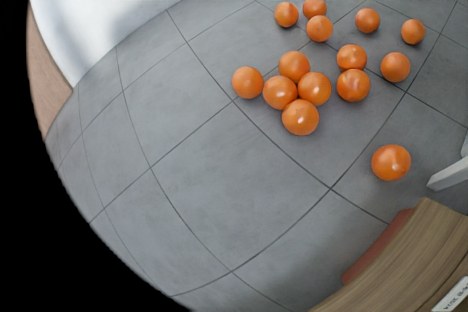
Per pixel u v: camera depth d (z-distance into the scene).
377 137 0.438
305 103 0.413
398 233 0.203
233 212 0.285
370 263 0.170
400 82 0.550
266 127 0.438
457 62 0.611
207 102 0.462
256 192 0.328
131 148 0.311
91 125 0.289
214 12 0.718
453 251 0.156
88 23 0.391
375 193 0.344
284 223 0.287
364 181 0.364
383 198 0.336
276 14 0.634
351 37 0.663
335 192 0.345
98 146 0.258
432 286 0.108
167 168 0.314
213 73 0.527
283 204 0.317
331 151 0.411
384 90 0.530
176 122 0.405
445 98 0.514
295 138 0.426
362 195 0.342
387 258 0.167
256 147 0.400
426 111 0.487
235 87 0.439
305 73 0.496
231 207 0.292
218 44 0.605
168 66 0.522
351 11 0.758
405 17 0.757
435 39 0.682
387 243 0.198
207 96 0.474
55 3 0.189
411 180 0.362
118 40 0.555
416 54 0.627
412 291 0.109
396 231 0.233
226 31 0.649
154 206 0.229
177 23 0.664
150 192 0.251
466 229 0.182
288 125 0.391
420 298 0.091
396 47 0.643
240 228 0.262
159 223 0.201
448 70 0.586
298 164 0.384
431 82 0.552
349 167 0.386
